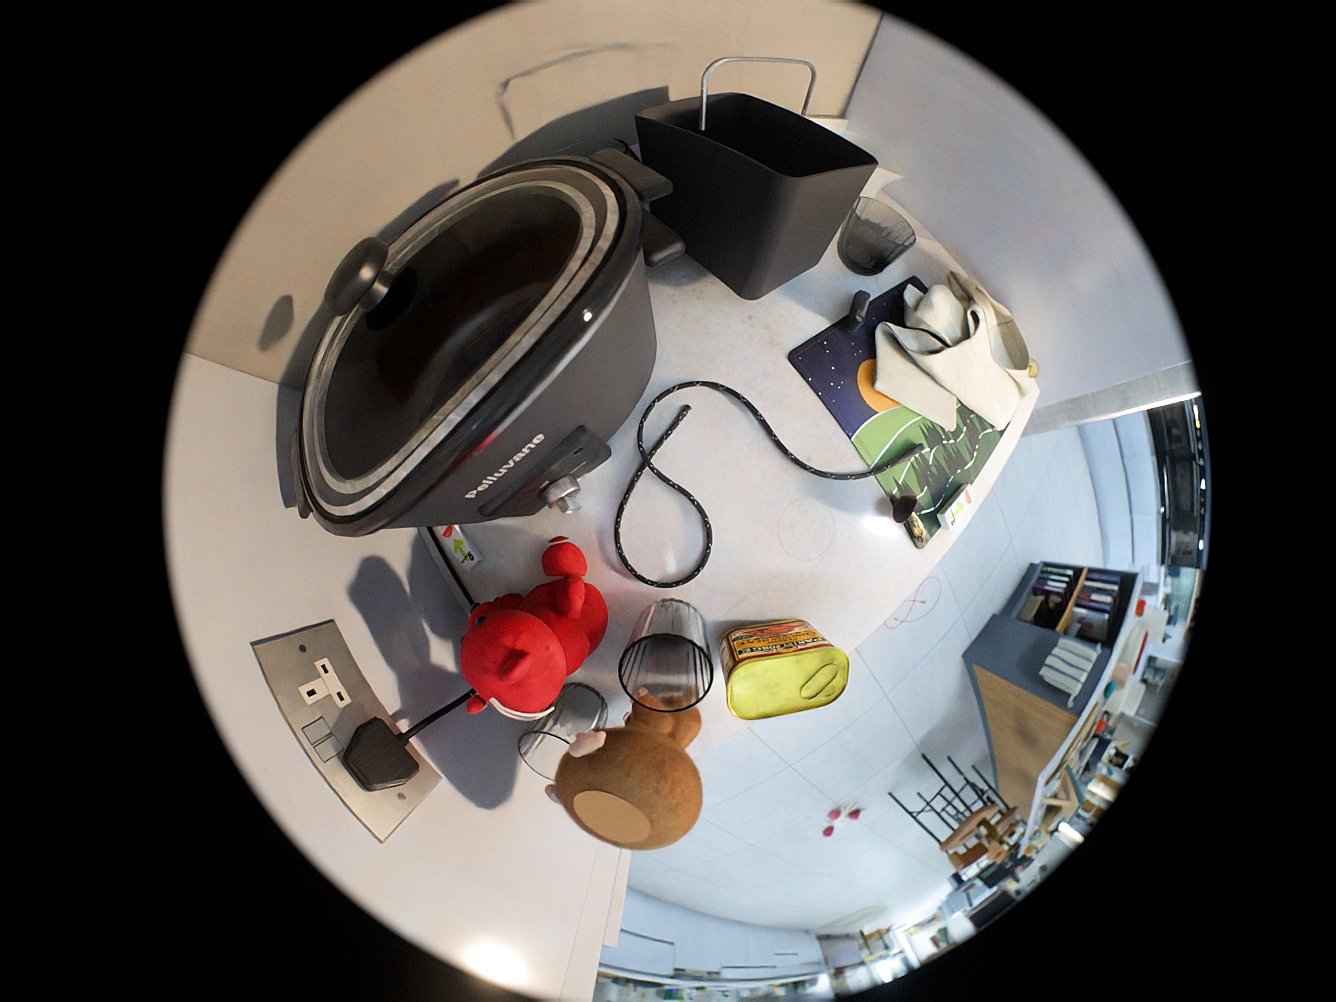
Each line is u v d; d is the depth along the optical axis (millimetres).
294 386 148
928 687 1179
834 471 300
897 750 1163
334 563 155
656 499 298
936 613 1195
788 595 296
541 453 184
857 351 303
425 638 217
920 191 262
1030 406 307
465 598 294
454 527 283
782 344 305
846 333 304
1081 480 1231
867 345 304
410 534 279
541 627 177
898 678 1182
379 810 57
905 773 1154
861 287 309
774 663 214
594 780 130
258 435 93
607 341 151
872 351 304
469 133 99
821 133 136
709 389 302
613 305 132
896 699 1178
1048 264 154
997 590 1198
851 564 297
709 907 1085
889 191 312
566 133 160
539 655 163
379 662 151
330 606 132
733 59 58
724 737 289
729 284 278
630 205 116
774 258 215
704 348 304
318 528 151
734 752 1168
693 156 148
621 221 123
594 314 119
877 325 305
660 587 291
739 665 214
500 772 177
